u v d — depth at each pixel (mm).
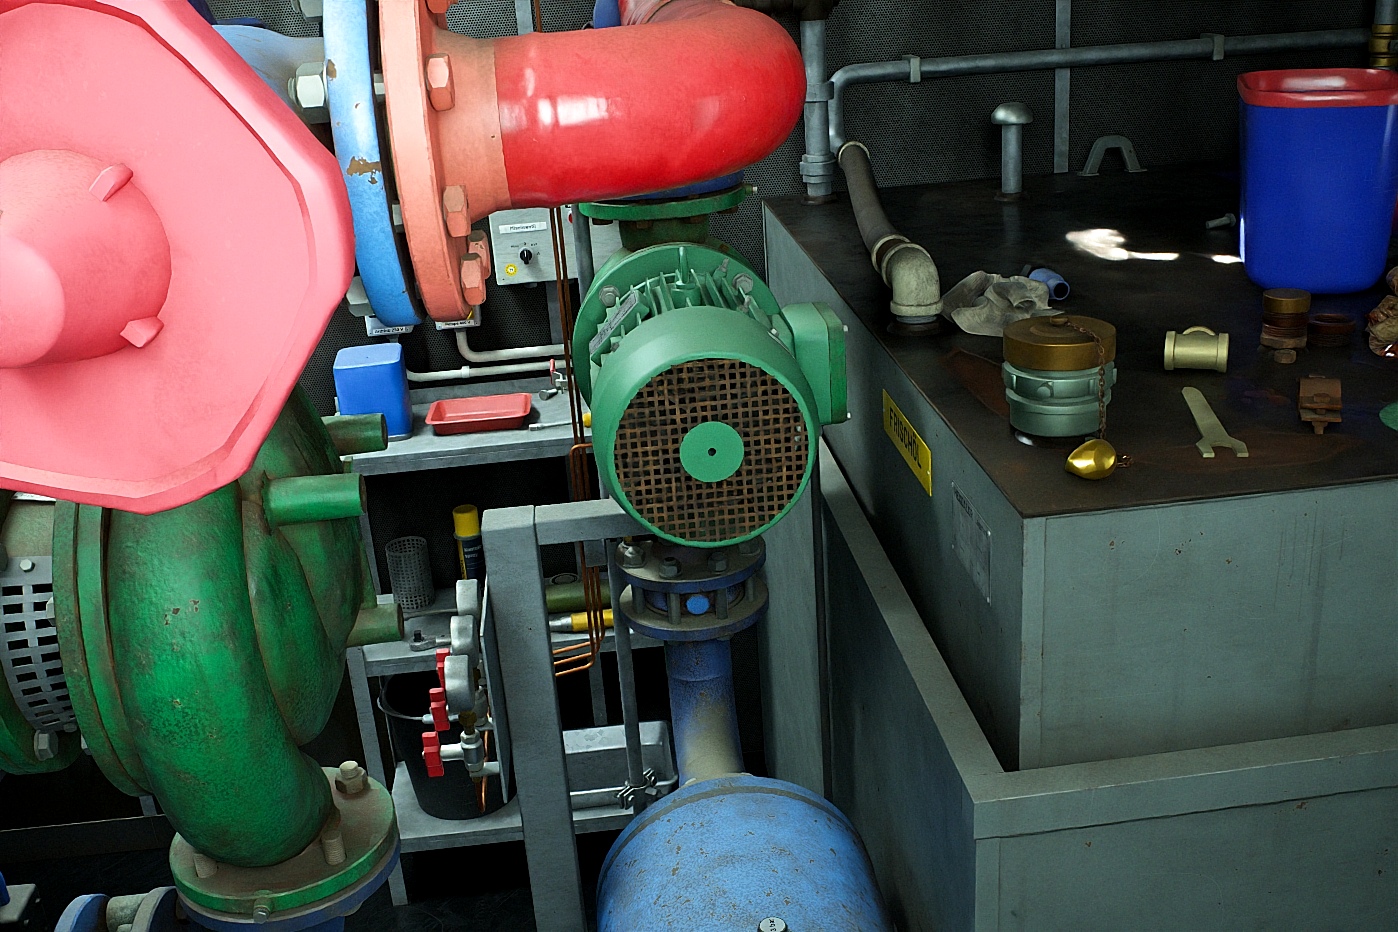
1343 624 1191
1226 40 2576
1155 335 1559
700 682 1865
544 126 692
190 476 496
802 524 2061
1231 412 1307
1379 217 1608
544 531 1569
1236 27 2628
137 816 3015
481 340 2712
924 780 1364
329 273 475
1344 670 1208
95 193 444
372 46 649
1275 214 1636
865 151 2418
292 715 1000
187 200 468
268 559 963
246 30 699
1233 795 1168
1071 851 1180
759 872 1399
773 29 792
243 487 967
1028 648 1167
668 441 1289
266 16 2466
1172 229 2062
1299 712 1219
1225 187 2340
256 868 1100
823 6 2330
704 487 1309
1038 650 1168
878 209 2069
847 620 1737
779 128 780
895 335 1632
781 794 1540
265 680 956
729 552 1822
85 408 489
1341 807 1191
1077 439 1254
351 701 2962
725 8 827
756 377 1275
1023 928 1205
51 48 446
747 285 1573
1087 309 1680
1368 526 1159
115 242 442
